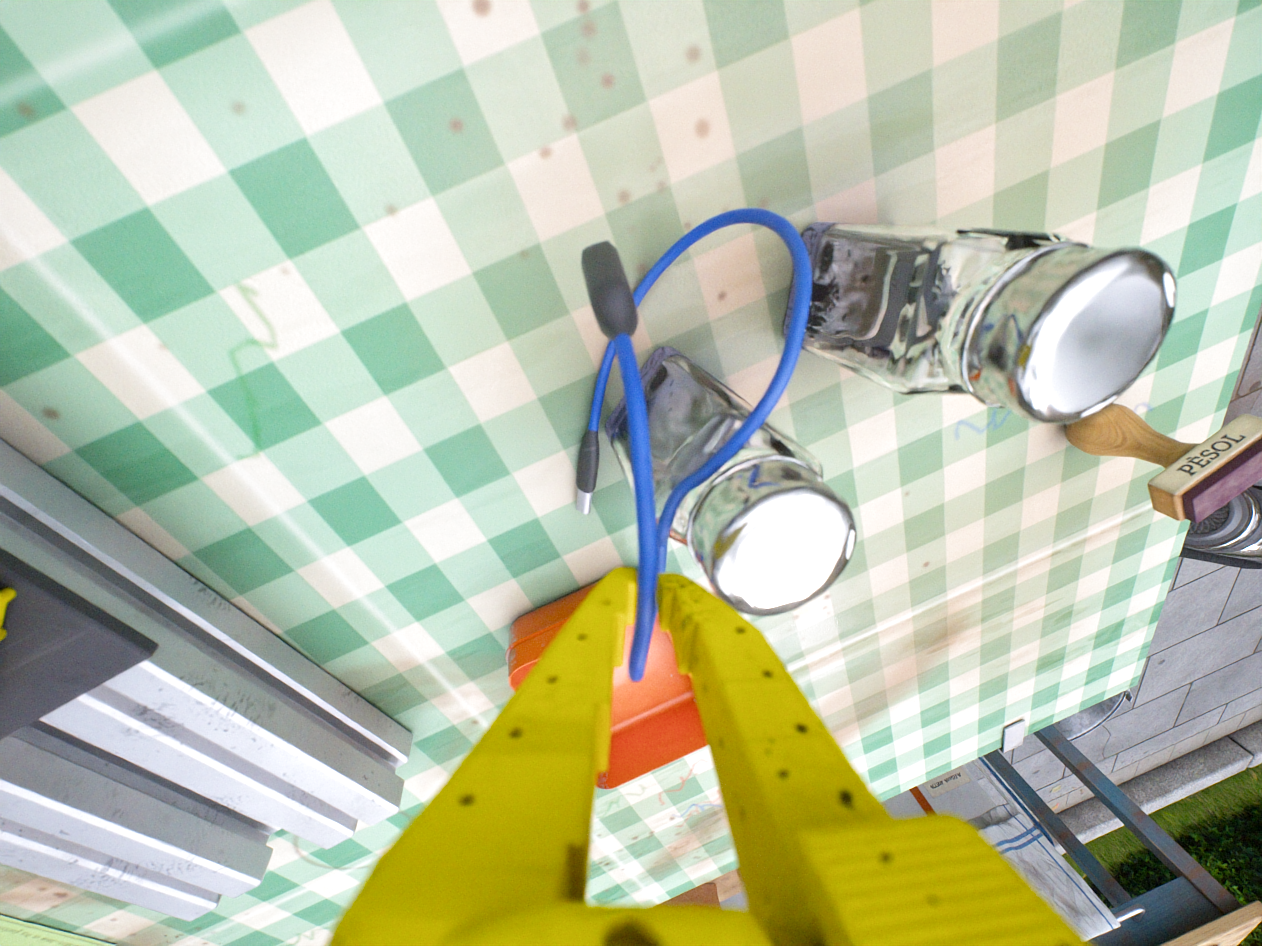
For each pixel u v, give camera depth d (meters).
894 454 0.241
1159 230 0.214
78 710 0.162
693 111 0.155
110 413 0.159
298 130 0.137
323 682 0.221
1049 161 0.188
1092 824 2.518
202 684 0.173
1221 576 1.804
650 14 0.142
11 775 0.173
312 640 0.217
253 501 0.183
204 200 0.140
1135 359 0.110
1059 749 1.238
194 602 0.185
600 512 0.219
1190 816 2.774
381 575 0.210
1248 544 1.240
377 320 0.164
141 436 0.164
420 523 0.202
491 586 0.225
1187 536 1.290
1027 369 0.106
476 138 0.147
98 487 0.169
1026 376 0.107
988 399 0.123
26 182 0.130
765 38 0.151
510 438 0.193
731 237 0.176
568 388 0.189
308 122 0.137
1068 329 0.102
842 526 0.115
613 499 0.217
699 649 0.087
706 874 0.413
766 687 0.075
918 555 0.280
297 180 0.142
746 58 0.152
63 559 0.160
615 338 0.107
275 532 0.190
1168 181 0.204
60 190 0.132
